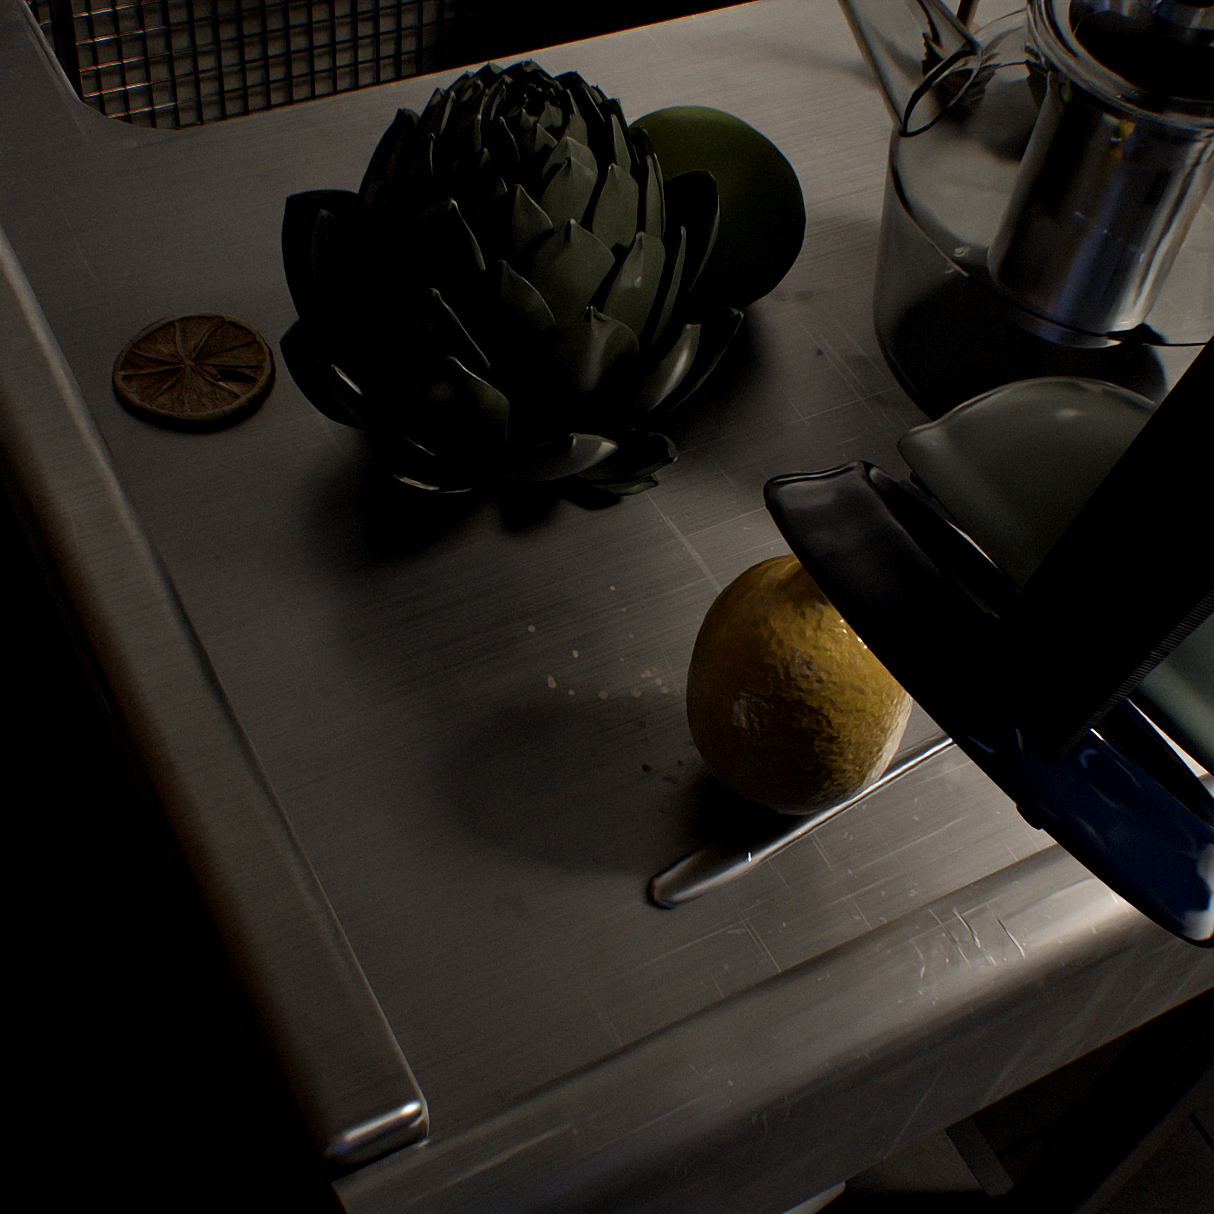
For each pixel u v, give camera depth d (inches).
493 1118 16.04
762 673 17.21
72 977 27.85
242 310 23.04
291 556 20.70
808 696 17.12
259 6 34.35
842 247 25.17
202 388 21.98
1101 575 7.70
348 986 16.64
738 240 22.04
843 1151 18.86
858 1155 19.36
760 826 19.04
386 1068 16.19
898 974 17.35
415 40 37.17
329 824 18.62
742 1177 17.54
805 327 24.07
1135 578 7.59
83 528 19.50
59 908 28.43
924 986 17.31
